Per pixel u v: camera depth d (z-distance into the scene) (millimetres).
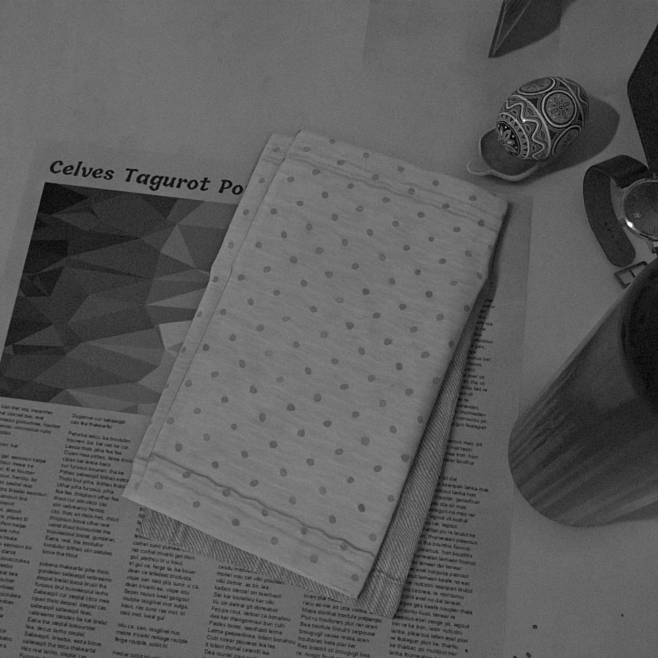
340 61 586
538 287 538
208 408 502
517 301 535
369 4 600
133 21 597
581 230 549
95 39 593
